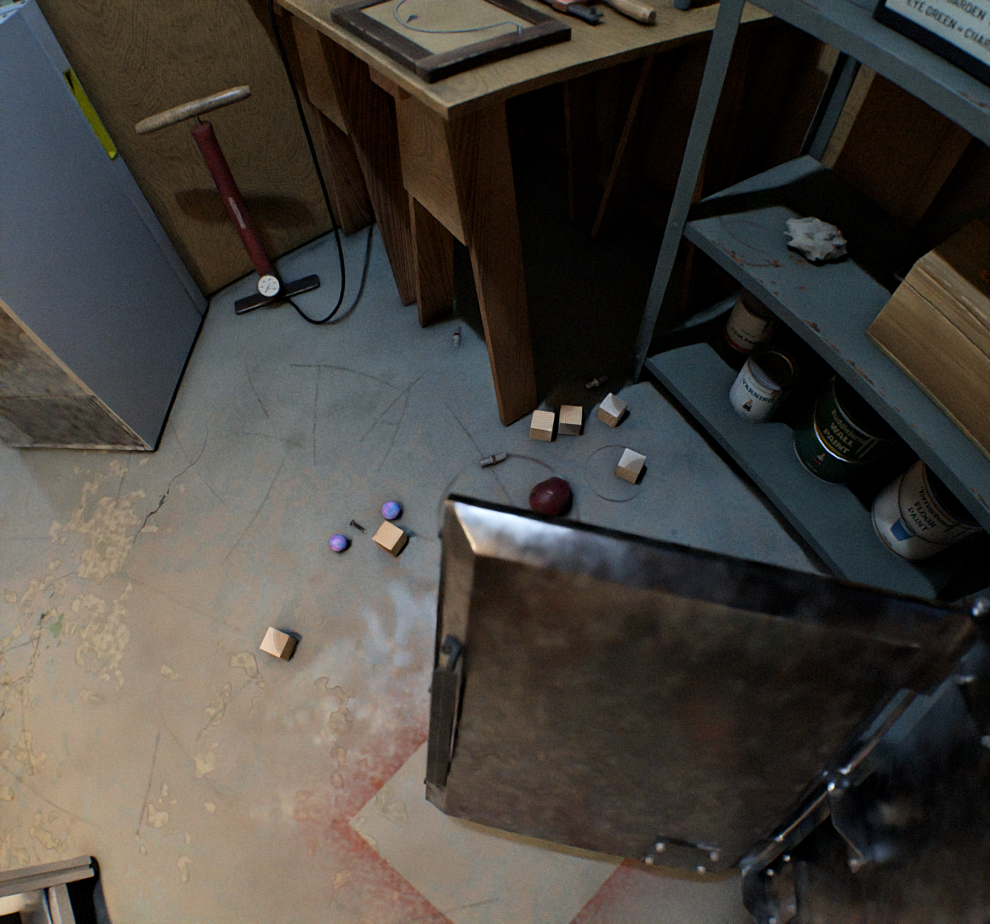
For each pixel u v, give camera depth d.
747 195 0.909
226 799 0.944
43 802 0.925
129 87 0.932
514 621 0.562
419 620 1.087
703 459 1.215
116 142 1.002
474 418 1.272
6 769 0.950
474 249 0.877
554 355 1.340
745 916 0.805
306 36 0.903
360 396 1.307
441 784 0.715
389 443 1.252
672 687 0.564
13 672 1.040
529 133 1.665
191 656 1.060
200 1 0.883
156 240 1.174
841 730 0.547
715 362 1.202
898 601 0.481
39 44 0.727
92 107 0.884
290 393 1.319
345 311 1.421
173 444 1.272
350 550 1.150
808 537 1.041
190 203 1.223
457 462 1.228
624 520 1.161
